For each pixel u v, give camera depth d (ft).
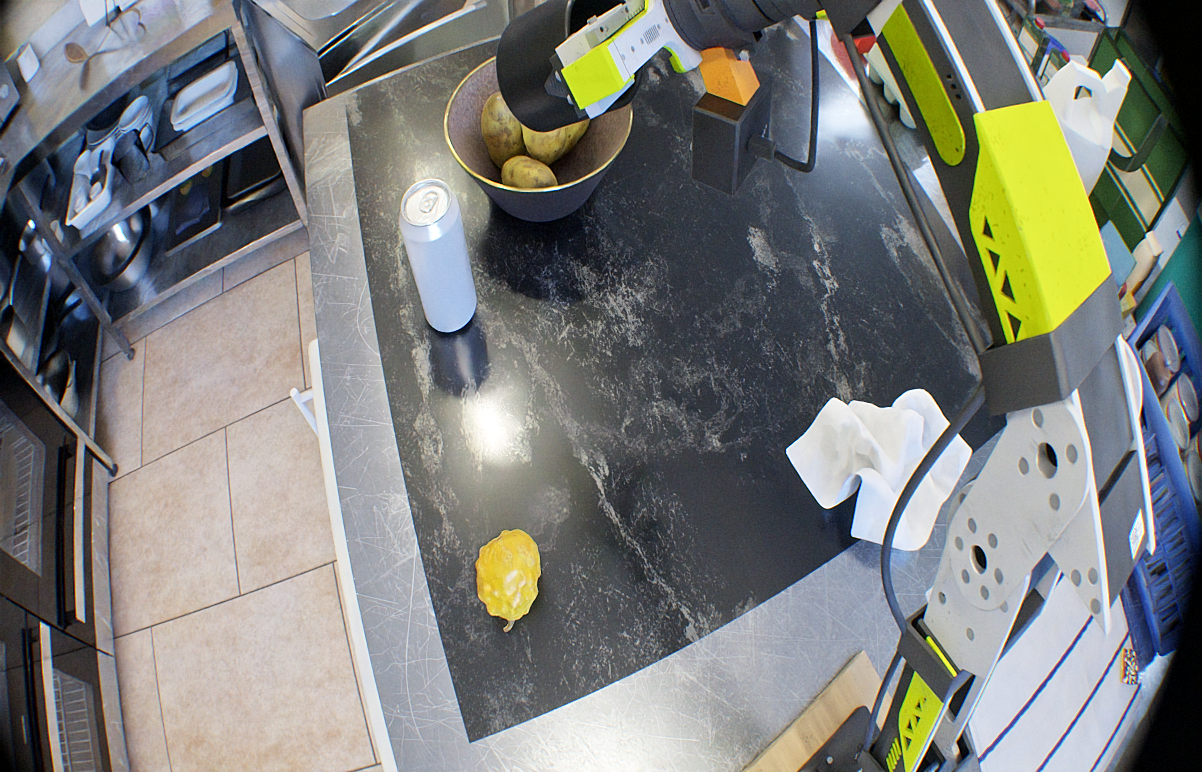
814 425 2.104
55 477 3.979
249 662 4.507
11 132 3.613
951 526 0.751
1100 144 2.219
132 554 4.859
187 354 5.883
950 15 0.574
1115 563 0.469
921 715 0.885
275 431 5.476
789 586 1.915
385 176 2.742
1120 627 1.656
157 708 4.211
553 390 2.246
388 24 3.604
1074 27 4.186
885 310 2.385
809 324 2.355
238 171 6.197
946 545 0.790
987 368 0.599
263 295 6.187
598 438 2.163
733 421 2.181
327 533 5.050
